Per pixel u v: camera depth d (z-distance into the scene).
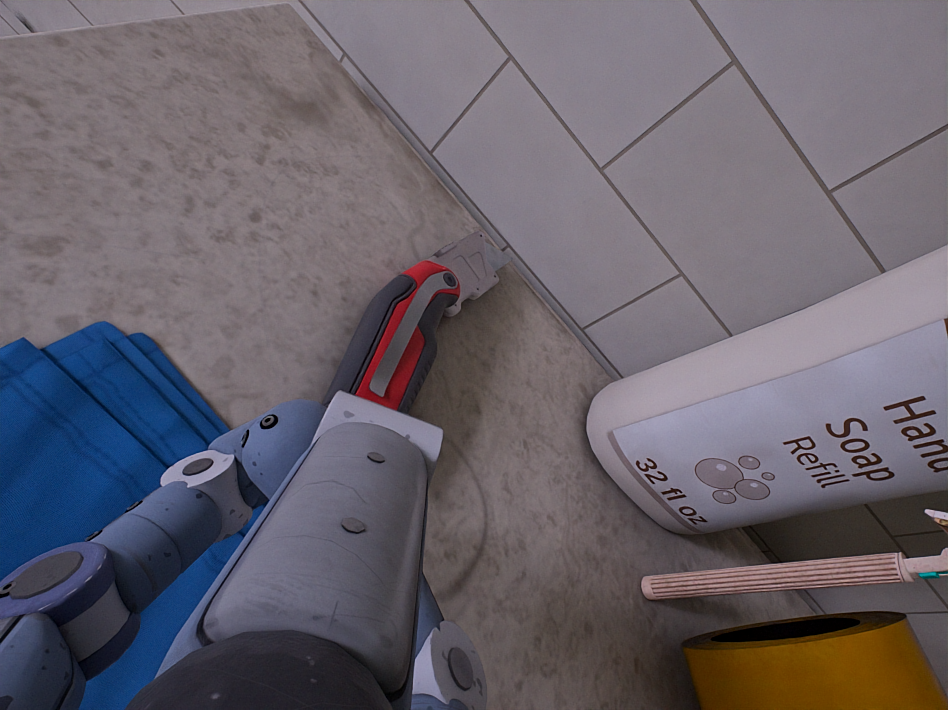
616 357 0.357
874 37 0.211
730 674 0.216
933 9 0.200
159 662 0.135
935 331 0.176
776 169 0.252
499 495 0.234
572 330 0.361
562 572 0.239
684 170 0.271
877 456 0.206
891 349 0.185
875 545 0.352
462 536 0.213
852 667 0.194
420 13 0.284
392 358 0.199
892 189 0.237
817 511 0.243
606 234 0.309
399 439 0.070
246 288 0.197
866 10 0.208
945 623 0.364
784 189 0.256
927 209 0.236
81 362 0.152
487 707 0.190
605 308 0.339
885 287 0.198
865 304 0.199
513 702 0.197
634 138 0.272
